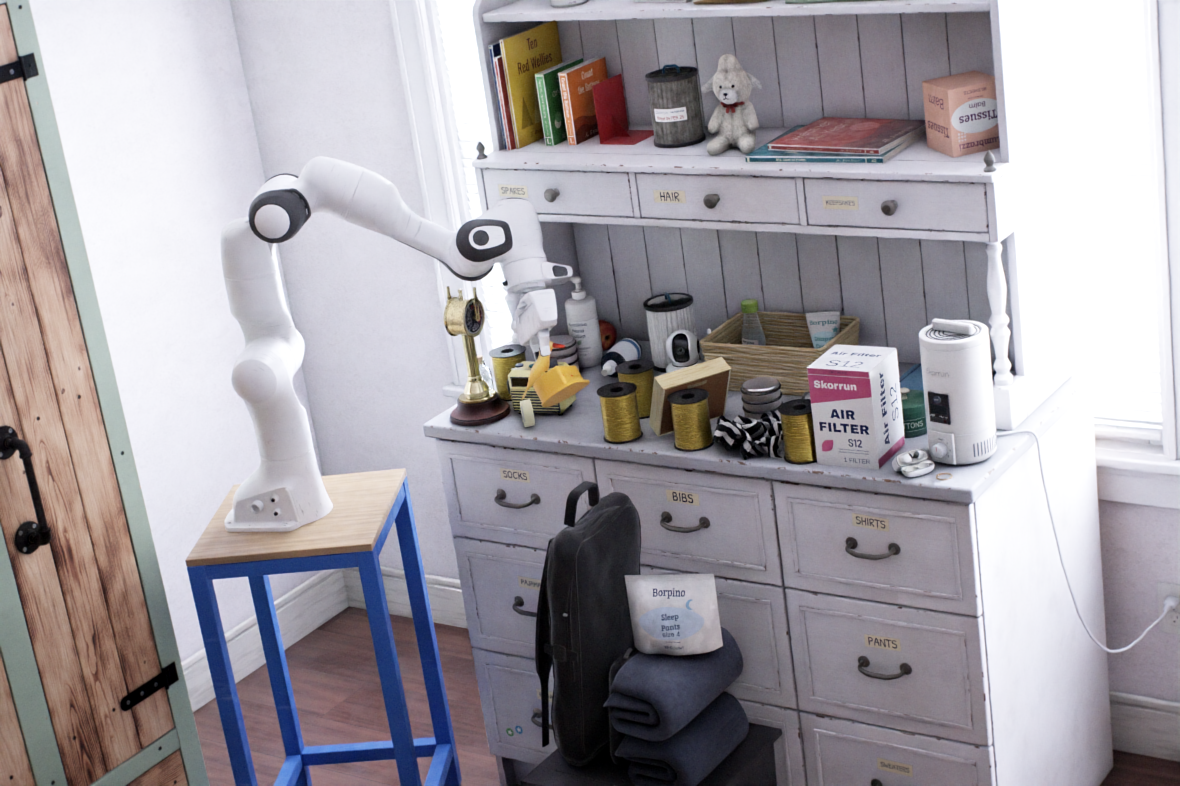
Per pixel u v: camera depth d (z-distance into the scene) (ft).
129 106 16.095
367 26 16.175
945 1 12.236
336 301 17.456
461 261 13.313
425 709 16.660
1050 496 13.067
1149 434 13.691
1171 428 13.491
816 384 12.406
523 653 14.563
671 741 12.526
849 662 12.964
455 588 17.869
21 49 12.733
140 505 13.873
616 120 14.263
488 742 15.102
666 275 14.919
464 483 14.283
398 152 16.467
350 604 18.678
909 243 13.708
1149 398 13.652
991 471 12.167
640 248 14.962
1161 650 14.222
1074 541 13.481
